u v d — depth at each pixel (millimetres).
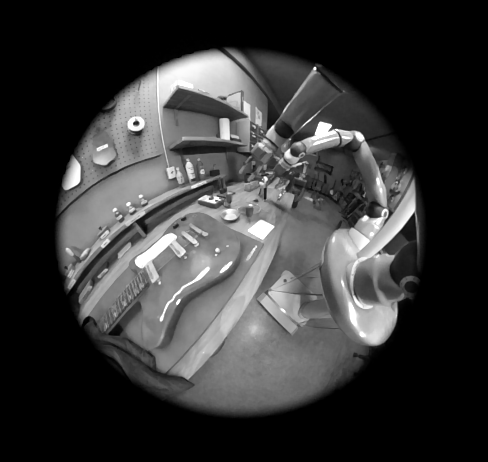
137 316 106
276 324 653
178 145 303
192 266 204
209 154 574
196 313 156
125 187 228
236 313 169
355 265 138
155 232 365
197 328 131
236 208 501
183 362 65
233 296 200
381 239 96
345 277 150
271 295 723
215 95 244
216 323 150
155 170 331
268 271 1118
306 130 1640
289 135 170
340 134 117
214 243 258
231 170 876
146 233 359
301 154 248
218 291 201
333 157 2419
